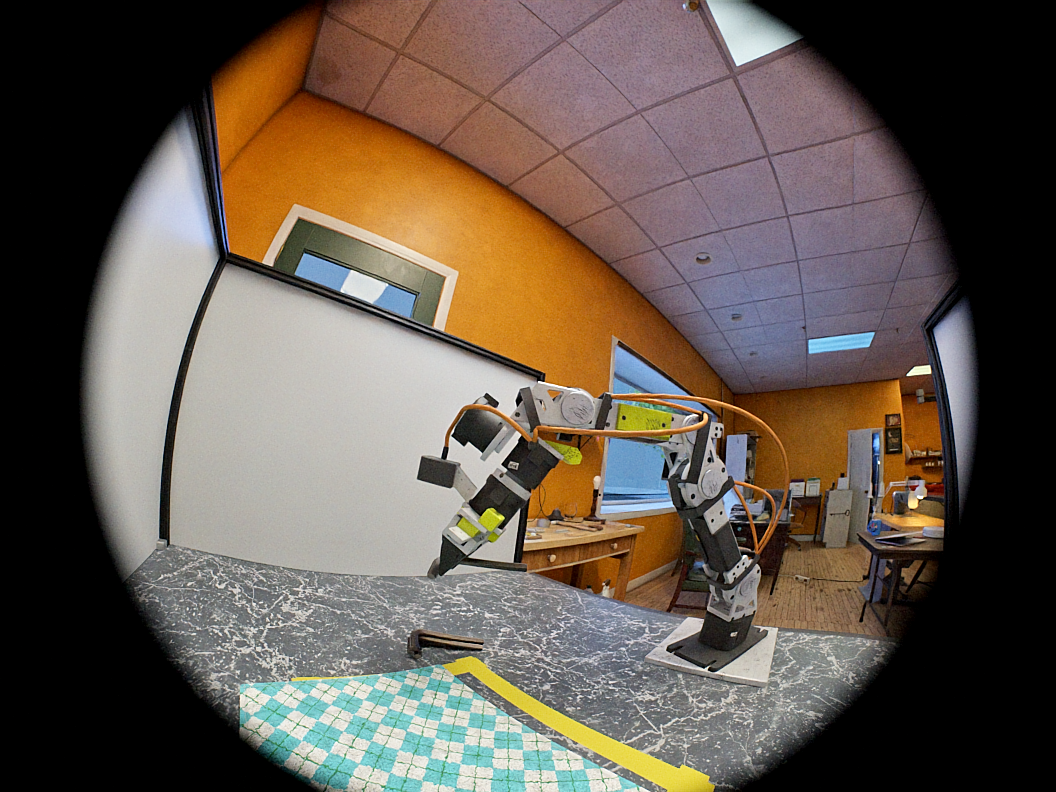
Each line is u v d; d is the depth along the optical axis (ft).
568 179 6.239
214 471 1.398
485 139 5.240
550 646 1.570
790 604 5.613
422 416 2.704
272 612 1.052
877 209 3.355
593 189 6.427
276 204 3.318
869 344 8.537
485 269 6.200
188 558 1.014
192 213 0.758
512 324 6.575
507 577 2.910
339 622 1.291
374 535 2.272
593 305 8.558
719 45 2.144
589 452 7.937
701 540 1.506
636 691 1.024
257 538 1.561
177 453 1.181
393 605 1.771
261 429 1.728
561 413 1.382
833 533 10.314
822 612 4.471
